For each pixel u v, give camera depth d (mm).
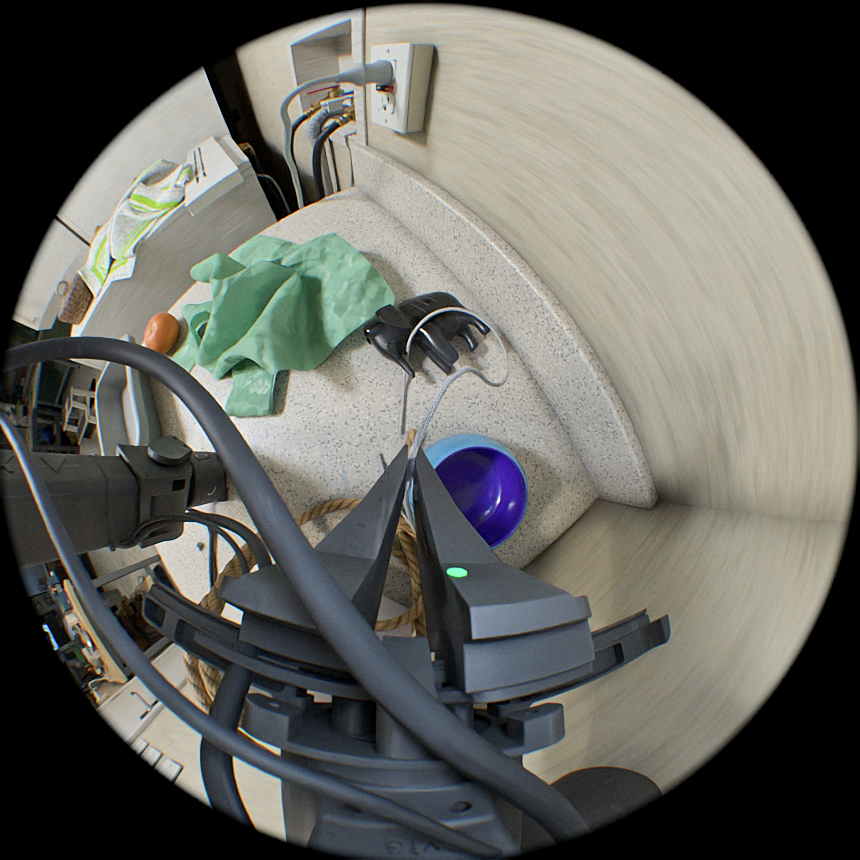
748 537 60
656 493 183
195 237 284
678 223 51
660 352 121
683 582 93
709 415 99
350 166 255
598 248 115
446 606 50
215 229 311
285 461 239
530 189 118
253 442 236
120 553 832
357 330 255
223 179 162
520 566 255
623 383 172
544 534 260
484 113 73
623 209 76
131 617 597
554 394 251
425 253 270
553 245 146
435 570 62
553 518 262
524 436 265
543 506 262
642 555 150
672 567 112
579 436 249
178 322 230
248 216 351
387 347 228
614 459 210
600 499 271
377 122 115
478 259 213
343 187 334
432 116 98
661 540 144
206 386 232
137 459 98
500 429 262
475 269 229
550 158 82
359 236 264
